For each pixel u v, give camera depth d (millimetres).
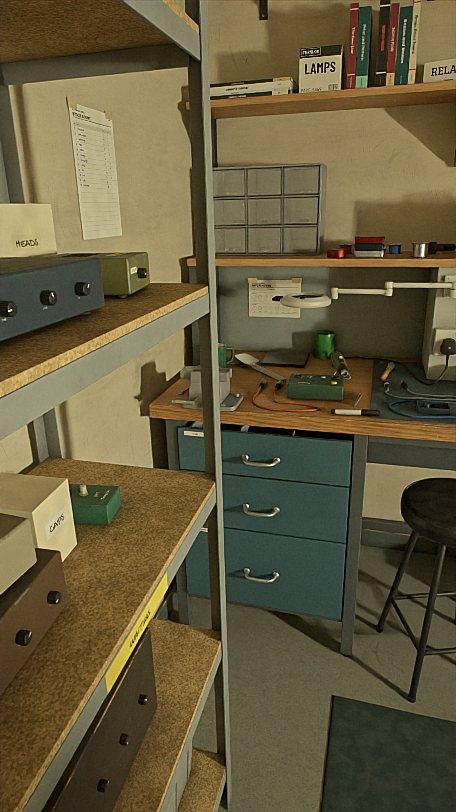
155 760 934
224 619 1190
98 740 782
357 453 1574
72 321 650
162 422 1880
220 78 1955
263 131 1977
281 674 1782
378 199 1952
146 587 762
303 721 1617
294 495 1667
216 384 997
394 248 1865
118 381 1531
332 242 2045
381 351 2101
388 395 1671
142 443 1725
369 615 2029
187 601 1947
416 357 2073
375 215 1973
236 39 1898
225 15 1882
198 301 873
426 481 1732
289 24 1840
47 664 636
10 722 564
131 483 1054
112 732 829
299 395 1650
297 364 1989
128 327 634
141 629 735
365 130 1888
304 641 1915
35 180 1103
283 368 1988
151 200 1660
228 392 1670
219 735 1340
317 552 1715
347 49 1820
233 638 1937
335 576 1728
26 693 598
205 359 1001
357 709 1645
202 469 1725
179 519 927
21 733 552
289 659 1841
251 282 2142
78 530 903
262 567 1793
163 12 664
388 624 1982
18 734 551
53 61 886
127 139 1479
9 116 943
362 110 1869
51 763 534
